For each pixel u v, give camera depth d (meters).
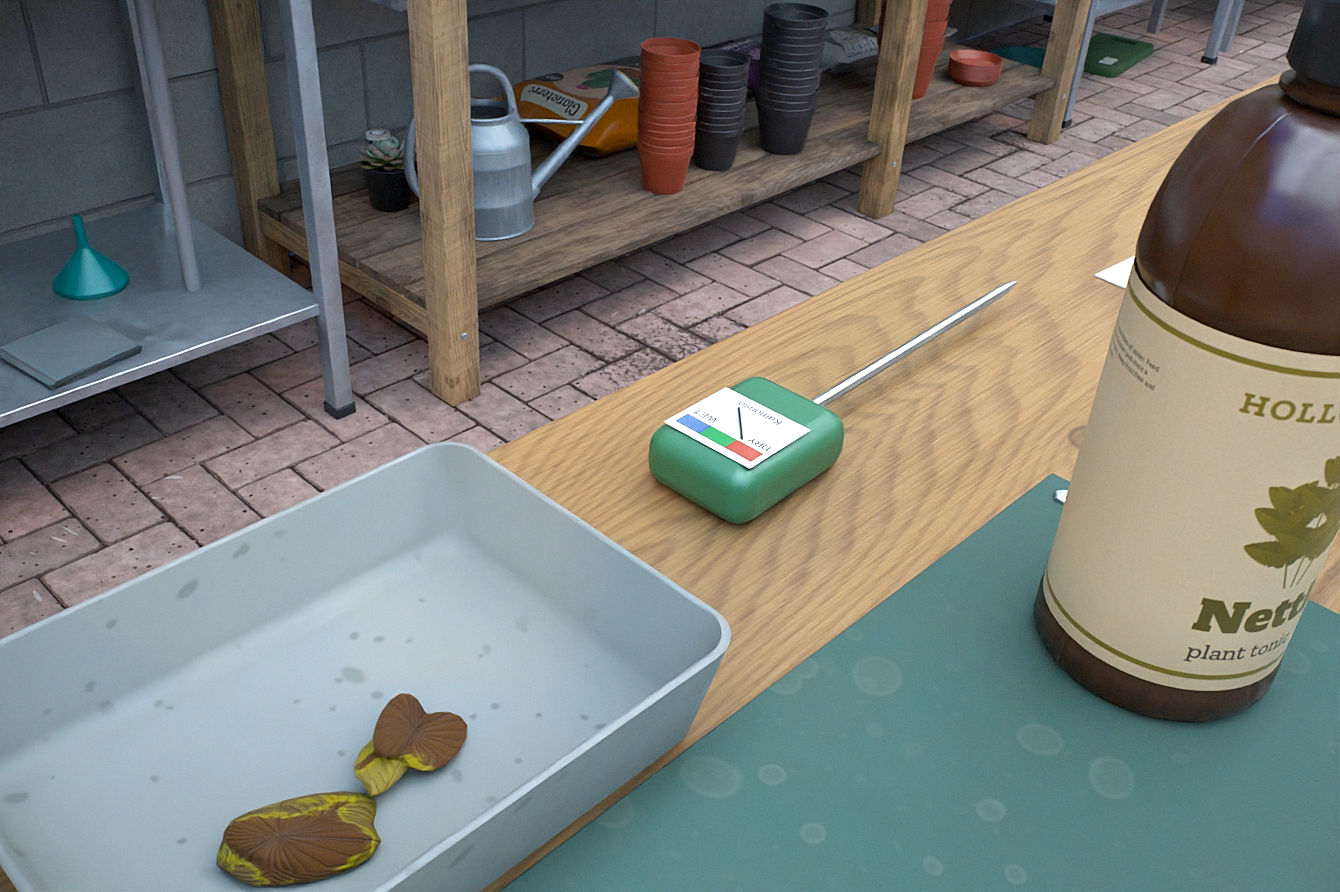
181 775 0.385
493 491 0.462
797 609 0.469
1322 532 0.384
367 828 0.366
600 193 2.633
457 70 1.947
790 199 3.121
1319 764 0.414
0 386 1.840
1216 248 0.345
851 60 3.314
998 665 0.445
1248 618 0.397
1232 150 0.344
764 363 0.618
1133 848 0.382
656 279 2.720
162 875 0.356
